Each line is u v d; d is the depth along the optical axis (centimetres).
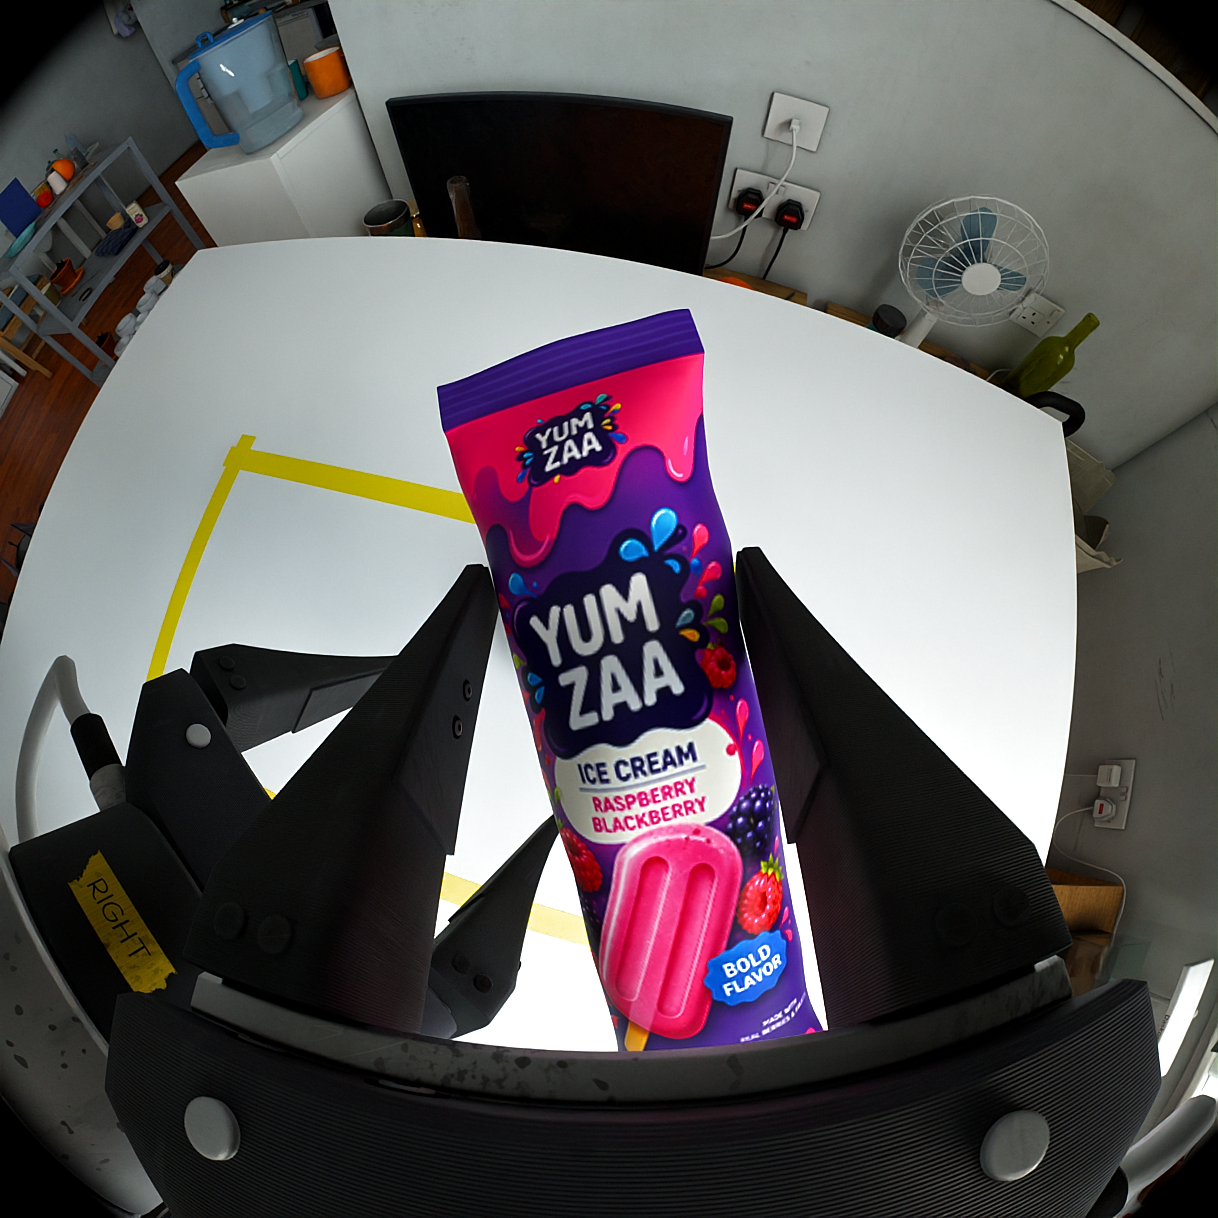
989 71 31.6
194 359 37.7
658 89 53.5
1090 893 55.9
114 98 109.1
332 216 72.4
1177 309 45.3
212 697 10.1
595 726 8.2
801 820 6.2
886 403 37.2
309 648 31.3
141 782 6.6
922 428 36.8
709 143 52.2
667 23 41.8
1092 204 40.9
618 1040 9.1
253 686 10.8
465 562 33.0
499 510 9.5
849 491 35.0
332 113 56.4
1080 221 44.9
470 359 37.0
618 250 76.5
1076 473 89.3
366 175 74.5
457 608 8.5
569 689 8.5
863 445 36.1
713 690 8.4
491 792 29.6
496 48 48.7
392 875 5.1
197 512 33.6
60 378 144.1
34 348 152.7
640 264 40.1
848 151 54.8
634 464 8.7
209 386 36.7
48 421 137.6
